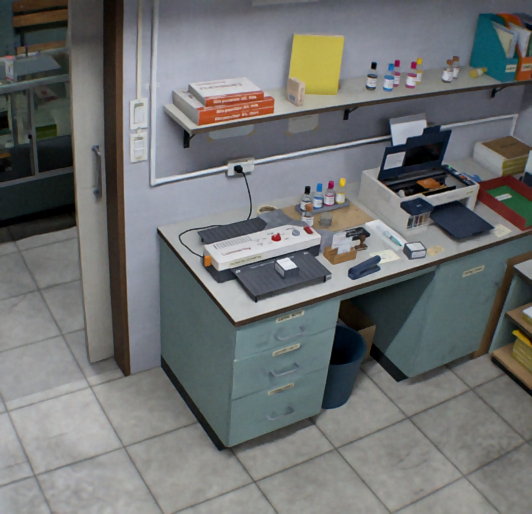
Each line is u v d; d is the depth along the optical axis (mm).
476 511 2936
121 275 3095
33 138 4104
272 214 3158
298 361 2935
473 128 3754
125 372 3413
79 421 3174
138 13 2488
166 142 2861
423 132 3199
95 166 2908
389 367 3581
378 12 3032
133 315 3258
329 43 2836
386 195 3184
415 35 3207
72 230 4384
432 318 3273
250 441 3177
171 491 2917
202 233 2966
